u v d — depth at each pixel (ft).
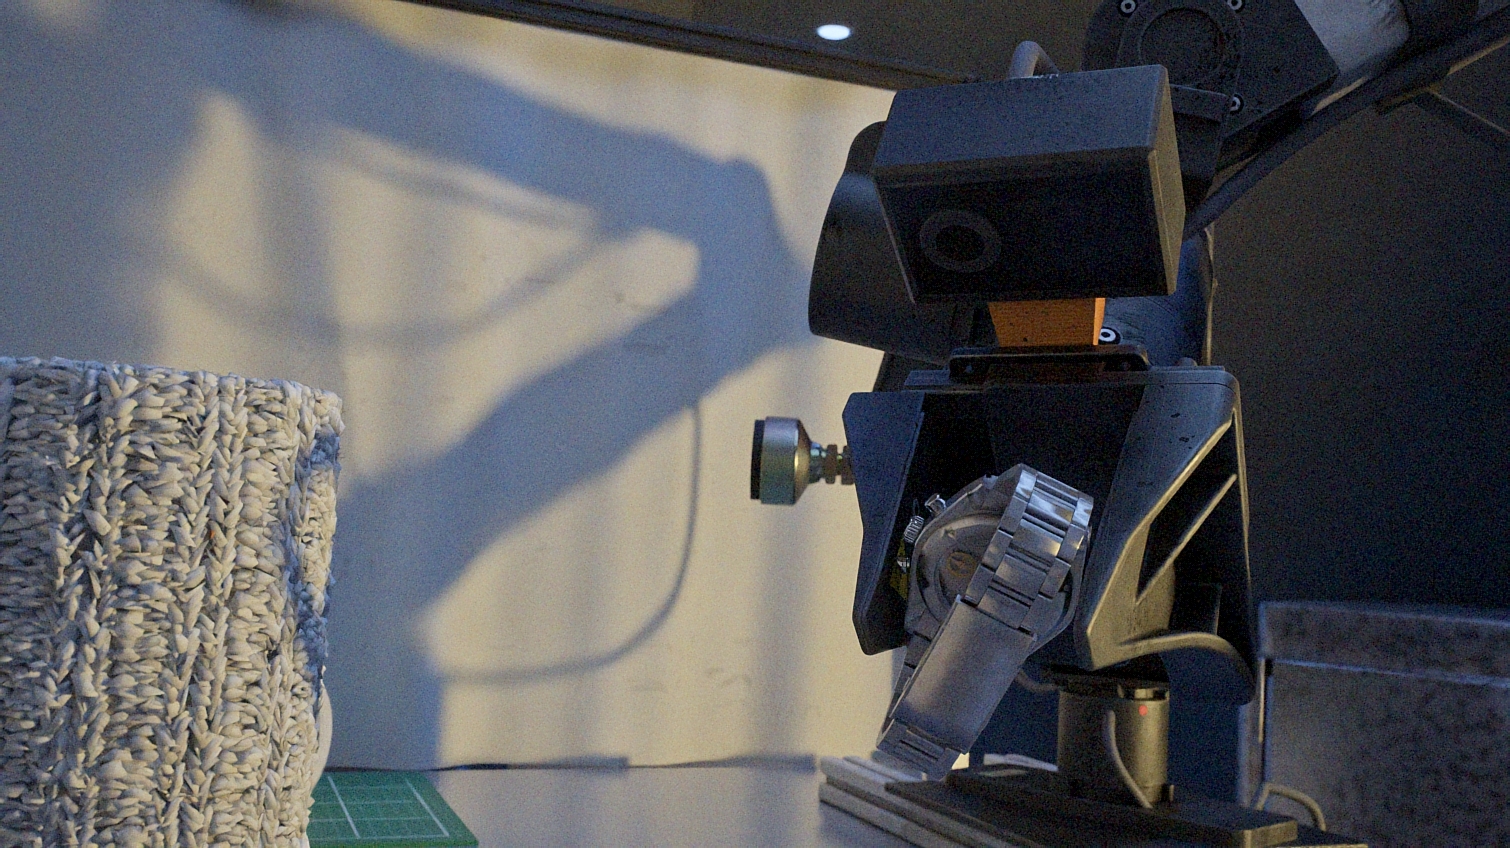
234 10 3.374
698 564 3.750
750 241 3.858
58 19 3.234
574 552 3.628
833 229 1.434
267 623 0.836
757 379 3.859
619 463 3.657
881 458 1.107
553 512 3.622
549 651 3.596
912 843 2.871
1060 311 1.155
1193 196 1.387
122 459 0.782
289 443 0.849
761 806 3.171
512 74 3.620
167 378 0.798
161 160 3.269
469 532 3.511
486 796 3.115
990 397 1.153
